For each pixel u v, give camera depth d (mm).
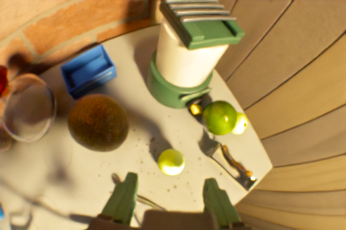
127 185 124
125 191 116
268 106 328
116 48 272
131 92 248
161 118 242
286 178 338
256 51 289
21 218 144
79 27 223
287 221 360
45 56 226
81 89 216
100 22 243
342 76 127
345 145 149
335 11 84
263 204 478
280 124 311
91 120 149
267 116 343
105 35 281
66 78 221
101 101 160
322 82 173
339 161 165
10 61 165
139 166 215
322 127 201
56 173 188
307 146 250
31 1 114
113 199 103
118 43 276
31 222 148
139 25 307
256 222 567
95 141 155
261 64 294
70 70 233
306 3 127
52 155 195
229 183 225
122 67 260
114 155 214
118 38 280
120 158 214
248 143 252
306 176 266
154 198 203
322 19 117
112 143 166
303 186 279
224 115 194
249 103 385
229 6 280
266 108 336
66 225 165
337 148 170
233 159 224
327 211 192
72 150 205
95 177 199
